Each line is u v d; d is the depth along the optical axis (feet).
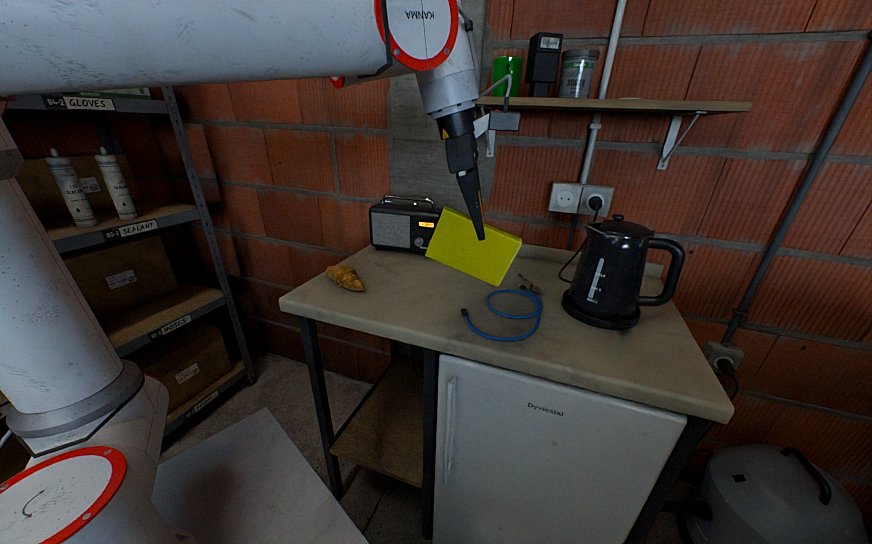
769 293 3.172
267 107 4.155
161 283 4.751
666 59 2.732
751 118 2.704
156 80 0.752
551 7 2.839
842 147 2.598
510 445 2.498
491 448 2.581
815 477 2.816
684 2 2.560
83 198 3.389
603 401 2.069
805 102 2.565
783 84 2.564
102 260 4.079
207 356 4.928
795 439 3.669
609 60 2.796
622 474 2.253
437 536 3.393
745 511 2.955
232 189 4.929
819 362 3.278
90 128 4.305
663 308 2.763
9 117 3.677
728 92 2.686
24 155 3.819
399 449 3.574
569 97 2.671
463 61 1.351
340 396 5.498
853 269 2.886
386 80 3.542
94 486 1.054
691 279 3.348
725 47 2.587
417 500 4.046
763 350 3.396
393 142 3.728
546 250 3.579
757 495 2.935
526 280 3.084
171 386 4.519
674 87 2.787
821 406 3.448
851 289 2.948
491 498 2.839
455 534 3.264
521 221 3.686
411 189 3.889
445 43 0.965
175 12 0.676
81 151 4.263
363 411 4.017
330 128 3.986
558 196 3.275
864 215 2.722
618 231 2.252
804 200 2.806
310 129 4.089
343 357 5.656
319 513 1.639
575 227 3.469
